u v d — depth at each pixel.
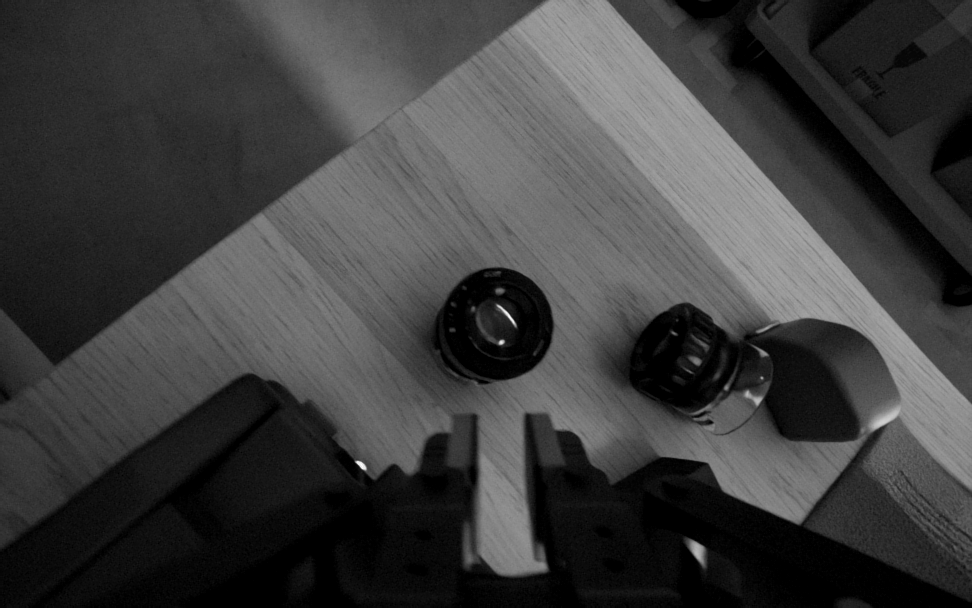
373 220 0.377
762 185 0.446
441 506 0.104
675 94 0.444
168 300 0.343
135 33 1.270
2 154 1.172
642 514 0.120
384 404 0.358
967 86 1.296
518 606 0.087
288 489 0.223
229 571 0.095
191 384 0.338
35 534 0.185
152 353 0.336
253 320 0.351
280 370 0.349
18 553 0.182
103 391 0.328
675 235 0.422
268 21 1.339
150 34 1.277
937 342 1.574
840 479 0.413
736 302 0.423
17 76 1.205
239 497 0.219
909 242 1.615
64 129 1.205
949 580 0.416
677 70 1.552
